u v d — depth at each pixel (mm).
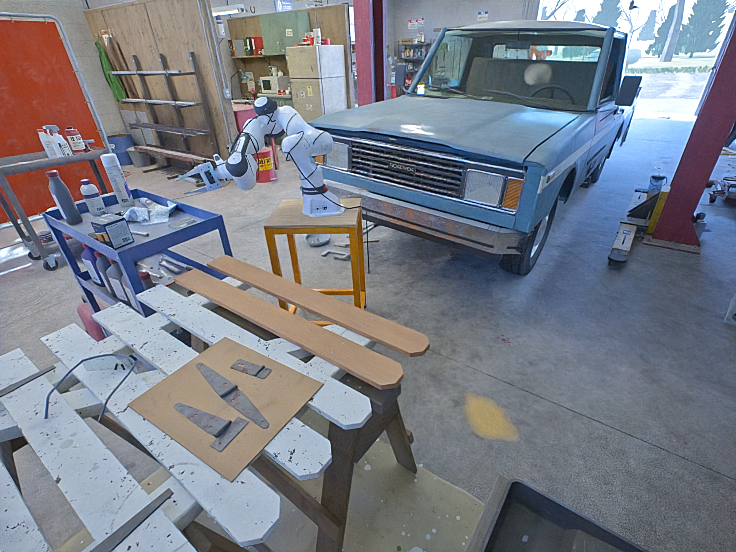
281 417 822
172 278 1875
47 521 1399
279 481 1191
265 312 1173
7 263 3262
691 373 1901
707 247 3046
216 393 889
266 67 7278
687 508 1356
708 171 2797
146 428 816
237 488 694
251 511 658
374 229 3615
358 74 4142
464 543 1279
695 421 1662
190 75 4823
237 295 1264
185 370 959
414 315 2401
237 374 940
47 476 1552
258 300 1233
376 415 1011
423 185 2262
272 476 1211
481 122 2327
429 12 10660
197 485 702
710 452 1536
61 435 810
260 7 7835
